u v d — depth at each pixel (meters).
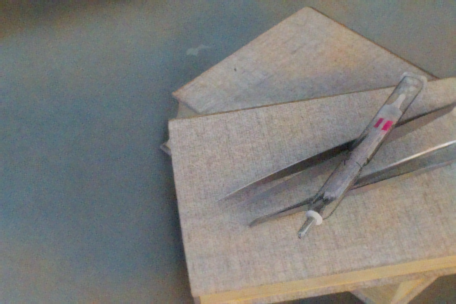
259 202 0.500
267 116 0.544
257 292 0.498
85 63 0.708
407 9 0.723
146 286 0.564
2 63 0.716
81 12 0.751
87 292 0.564
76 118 0.668
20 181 0.630
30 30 0.741
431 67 0.676
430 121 0.528
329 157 0.514
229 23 0.728
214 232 0.488
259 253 0.477
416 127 0.525
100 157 0.640
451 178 0.501
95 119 0.666
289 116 0.543
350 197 0.498
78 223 0.601
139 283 0.566
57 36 0.733
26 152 0.649
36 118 0.671
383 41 0.700
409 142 0.521
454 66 0.675
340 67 0.626
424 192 0.496
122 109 0.671
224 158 0.524
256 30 0.719
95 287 0.566
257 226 0.489
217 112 0.552
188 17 0.737
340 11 0.727
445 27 0.705
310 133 0.532
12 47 0.728
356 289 0.547
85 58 0.712
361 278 0.503
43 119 0.670
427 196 0.494
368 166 0.512
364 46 0.638
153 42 0.719
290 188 0.505
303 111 0.544
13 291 0.569
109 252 0.584
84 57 0.713
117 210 0.606
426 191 0.496
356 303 0.544
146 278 0.568
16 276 0.576
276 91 0.615
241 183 0.510
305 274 0.466
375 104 0.544
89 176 0.629
